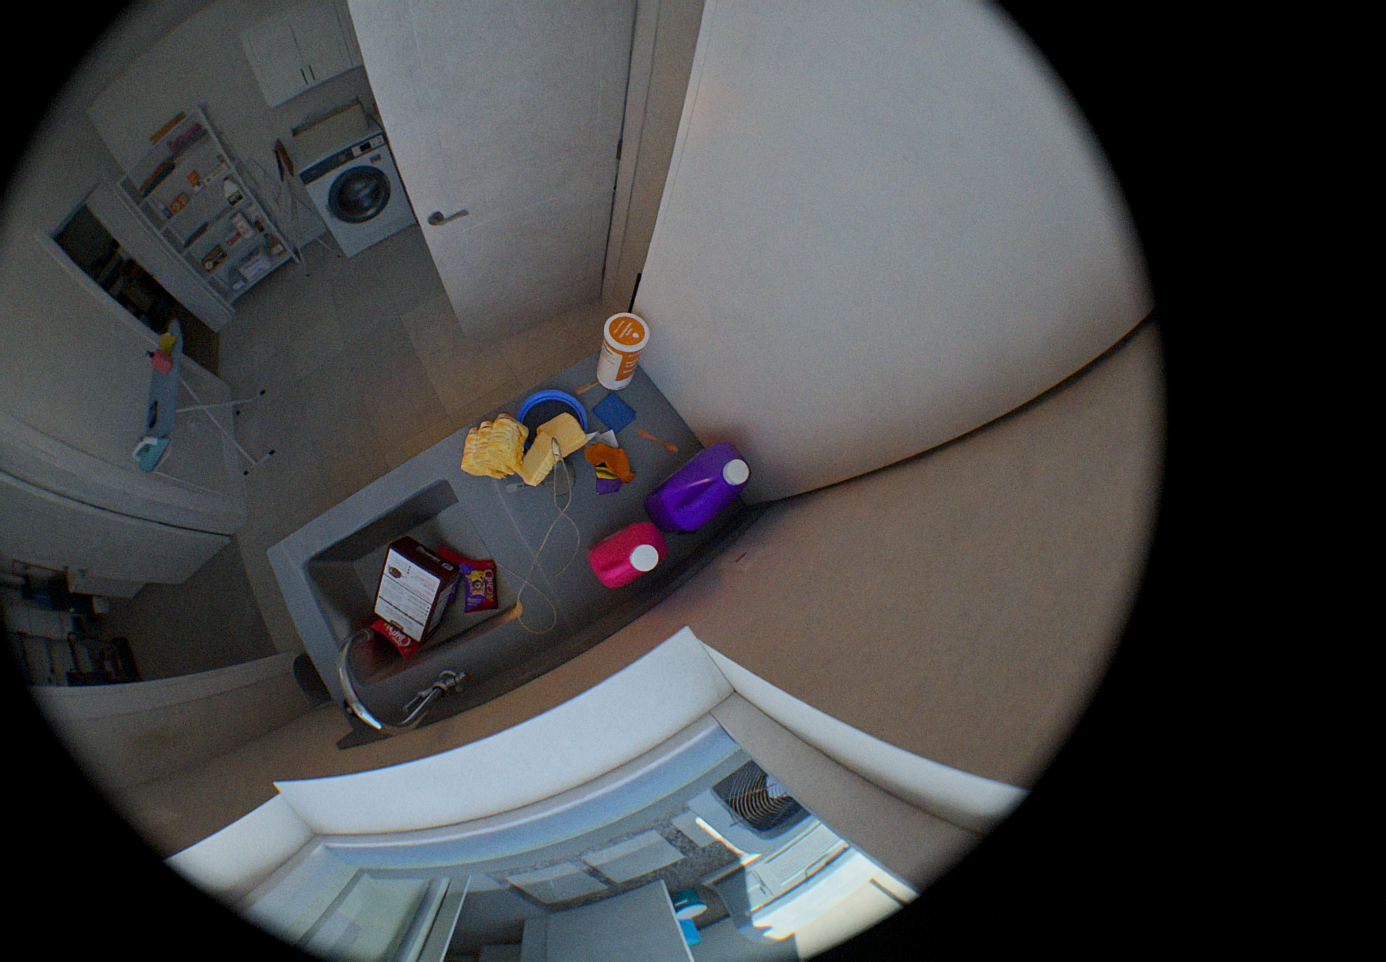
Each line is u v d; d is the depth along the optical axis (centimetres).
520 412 87.0
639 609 62.1
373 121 173.5
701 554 68.9
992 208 9.1
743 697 32.0
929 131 10.6
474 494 81.0
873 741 7.8
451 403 189.1
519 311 187.3
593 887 62.2
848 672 14.8
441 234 116.6
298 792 21.6
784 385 50.4
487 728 40.6
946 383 22.9
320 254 247.1
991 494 13.6
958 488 19.0
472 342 188.0
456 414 186.5
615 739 32.4
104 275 234.0
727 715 30.3
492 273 151.1
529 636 68.2
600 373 88.0
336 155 157.9
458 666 64.6
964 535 14.4
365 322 212.8
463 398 190.2
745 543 61.3
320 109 156.3
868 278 27.6
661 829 88.2
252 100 107.4
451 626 92.6
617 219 150.5
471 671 64.3
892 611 16.3
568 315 211.9
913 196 16.9
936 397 24.9
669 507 63.6
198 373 156.1
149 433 87.9
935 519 19.7
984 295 14.4
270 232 218.6
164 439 85.3
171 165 88.9
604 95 90.2
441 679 58.7
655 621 54.2
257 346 209.2
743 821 41.6
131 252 95.9
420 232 248.8
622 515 79.2
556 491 81.3
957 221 13.7
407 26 42.3
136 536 78.5
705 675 35.8
